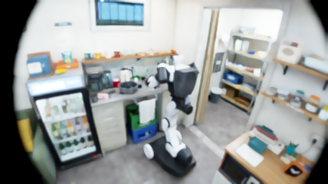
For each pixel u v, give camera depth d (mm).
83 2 1559
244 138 1319
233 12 3068
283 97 1064
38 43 1436
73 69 1454
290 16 1067
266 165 1039
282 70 1220
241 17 3294
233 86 3431
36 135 1376
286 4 1056
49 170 1265
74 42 1674
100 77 1662
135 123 2068
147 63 2393
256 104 1482
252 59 3292
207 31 2036
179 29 2338
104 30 1917
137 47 2195
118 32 1970
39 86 1168
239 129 2729
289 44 962
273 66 1270
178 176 1695
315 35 936
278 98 1097
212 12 1993
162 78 1297
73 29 1614
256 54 2862
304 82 1082
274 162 1064
